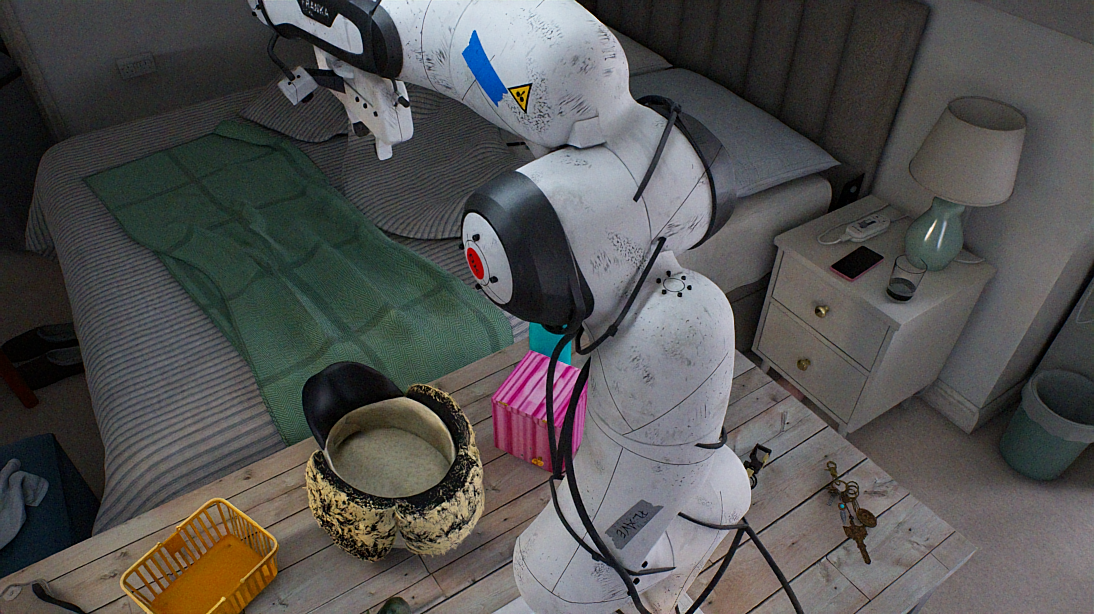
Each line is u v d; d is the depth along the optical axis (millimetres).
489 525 1121
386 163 2138
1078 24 1550
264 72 3496
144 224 1961
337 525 1001
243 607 1020
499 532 1112
